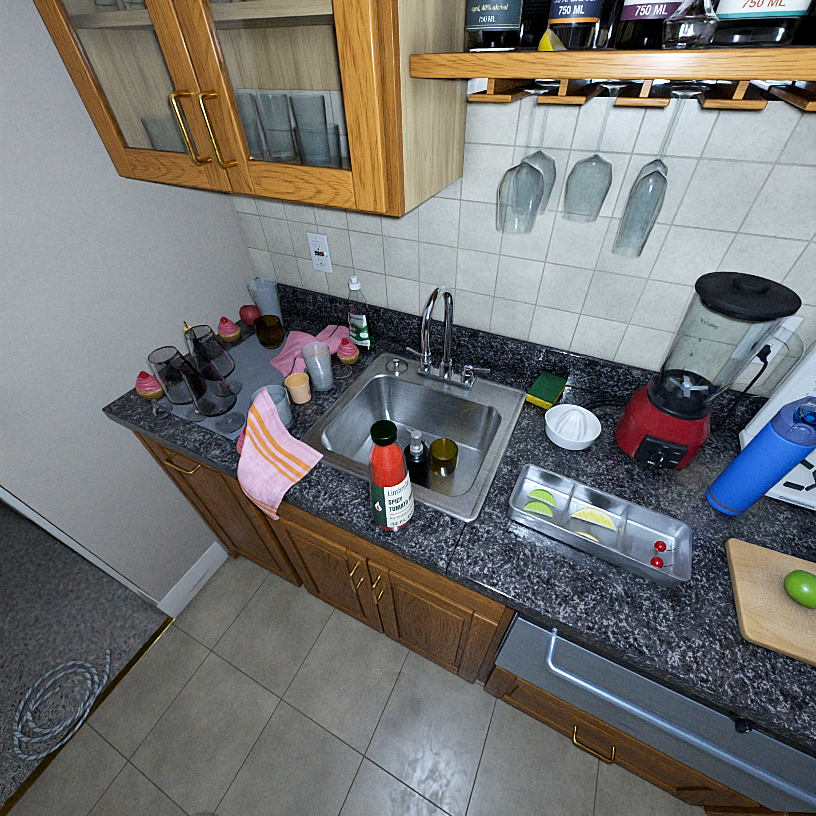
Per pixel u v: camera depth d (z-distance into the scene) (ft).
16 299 2.634
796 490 2.470
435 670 4.367
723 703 1.802
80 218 2.821
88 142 2.735
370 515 2.479
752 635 1.900
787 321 2.404
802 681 1.803
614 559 2.177
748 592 2.048
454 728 3.993
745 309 1.891
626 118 2.146
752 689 1.784
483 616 2.675
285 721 4.056
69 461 3.233
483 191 2.714
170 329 3.695
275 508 2.719
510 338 3.370
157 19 1.914
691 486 2.604
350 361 3.632
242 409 3.220
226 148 2.218
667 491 2.578
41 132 2.506
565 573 2.188
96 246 2.960
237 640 4.621
